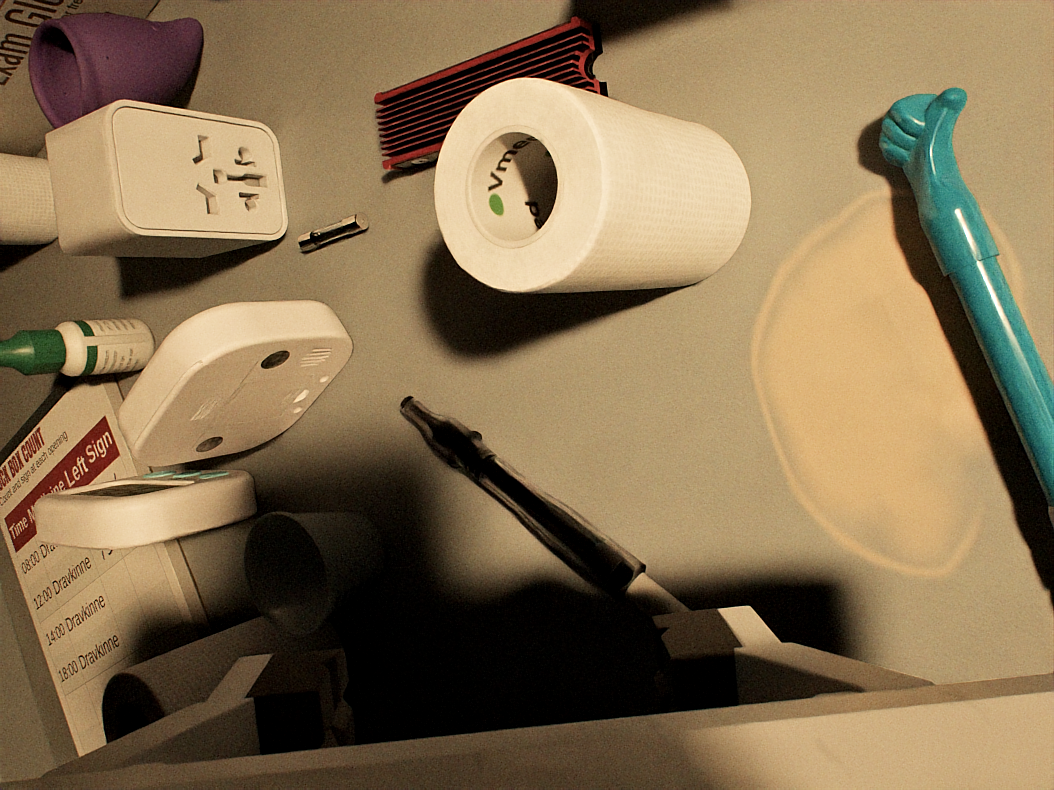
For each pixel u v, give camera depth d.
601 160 0.164
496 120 0.177
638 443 0.252
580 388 0.262
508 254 0.178
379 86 0.297
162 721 0.104
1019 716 0.070
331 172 0.315
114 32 0.311
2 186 0.400
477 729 0.300
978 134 0.194
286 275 0.335
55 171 0.296
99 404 0.410
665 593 0.244
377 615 0.324
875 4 0.203
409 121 0.278
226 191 0.310
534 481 0.275
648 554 0.254
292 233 0.330
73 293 0.430
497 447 0.283
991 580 0.201
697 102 0.231
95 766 0.092
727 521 0.238
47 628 0.465
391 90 0.279
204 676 0.293
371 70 0.298
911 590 0.212
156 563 0.395
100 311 0.417
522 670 0.286
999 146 0.191
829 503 0.221
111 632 0.425
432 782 0.069
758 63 0.221
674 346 0.242
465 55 0.274
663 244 0.190
